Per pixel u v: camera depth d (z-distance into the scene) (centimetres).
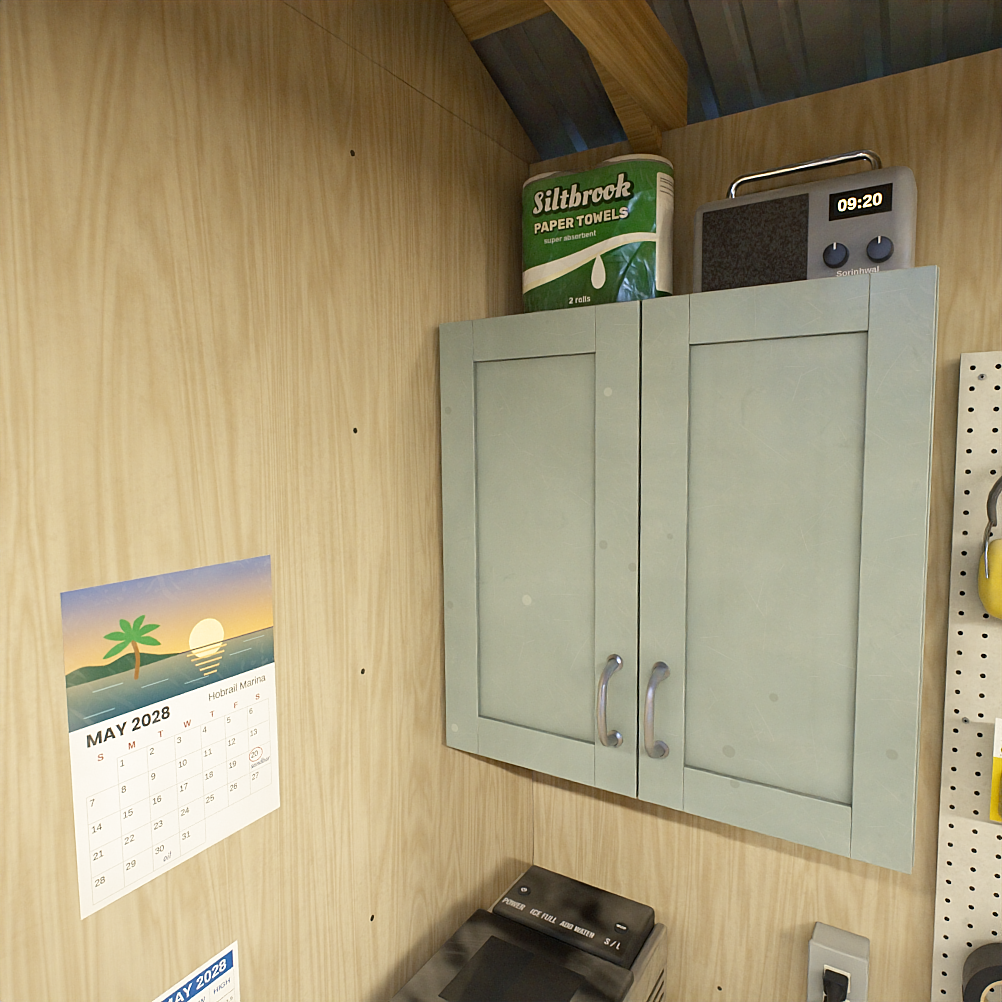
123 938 61.9
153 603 63.0
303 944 80.2
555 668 90.1
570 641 88.7
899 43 91.5
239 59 68.7
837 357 70.1
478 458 94.0
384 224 87.3
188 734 66.5
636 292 95.4
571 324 84.4
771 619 75.4
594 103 110.8
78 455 57.1
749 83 102.0
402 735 94.0
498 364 91.2
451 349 93.9
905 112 88.4
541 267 101.8
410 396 92.8
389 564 90.5
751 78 101.1
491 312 108.8
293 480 76.4
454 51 98.3
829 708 73.0
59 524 56.1
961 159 85.7
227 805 70.5
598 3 75.6
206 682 67.9
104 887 60.1
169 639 64.5
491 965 89.0
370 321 85.8
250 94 69.9
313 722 80.2
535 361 88.2
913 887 94.7
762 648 76.2
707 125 101.3
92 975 59.7
